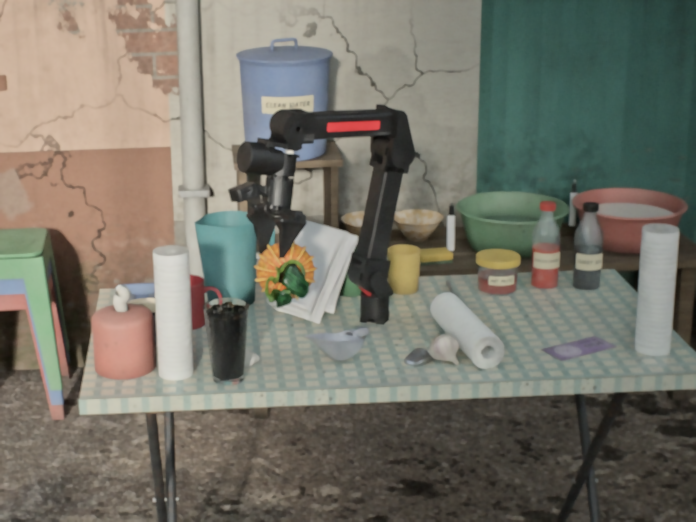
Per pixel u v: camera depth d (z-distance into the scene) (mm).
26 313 4286
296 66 3765
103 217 4201
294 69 3767
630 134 4278
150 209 4200
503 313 2742
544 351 2535
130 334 2437
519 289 2880
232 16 4034
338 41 4071
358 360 2521
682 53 4207
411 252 2899
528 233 3842
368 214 2654
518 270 3819
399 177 2630
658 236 2433
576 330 2640
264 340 2632
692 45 4190
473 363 2492
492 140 4255
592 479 2804
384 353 2551
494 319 2710
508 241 3862
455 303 2613
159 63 4067
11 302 3877
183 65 4001
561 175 4307
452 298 2641
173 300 2404
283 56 3794
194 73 4009
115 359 2449
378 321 2695
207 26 4040
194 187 4111
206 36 4049
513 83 4212
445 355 2464
